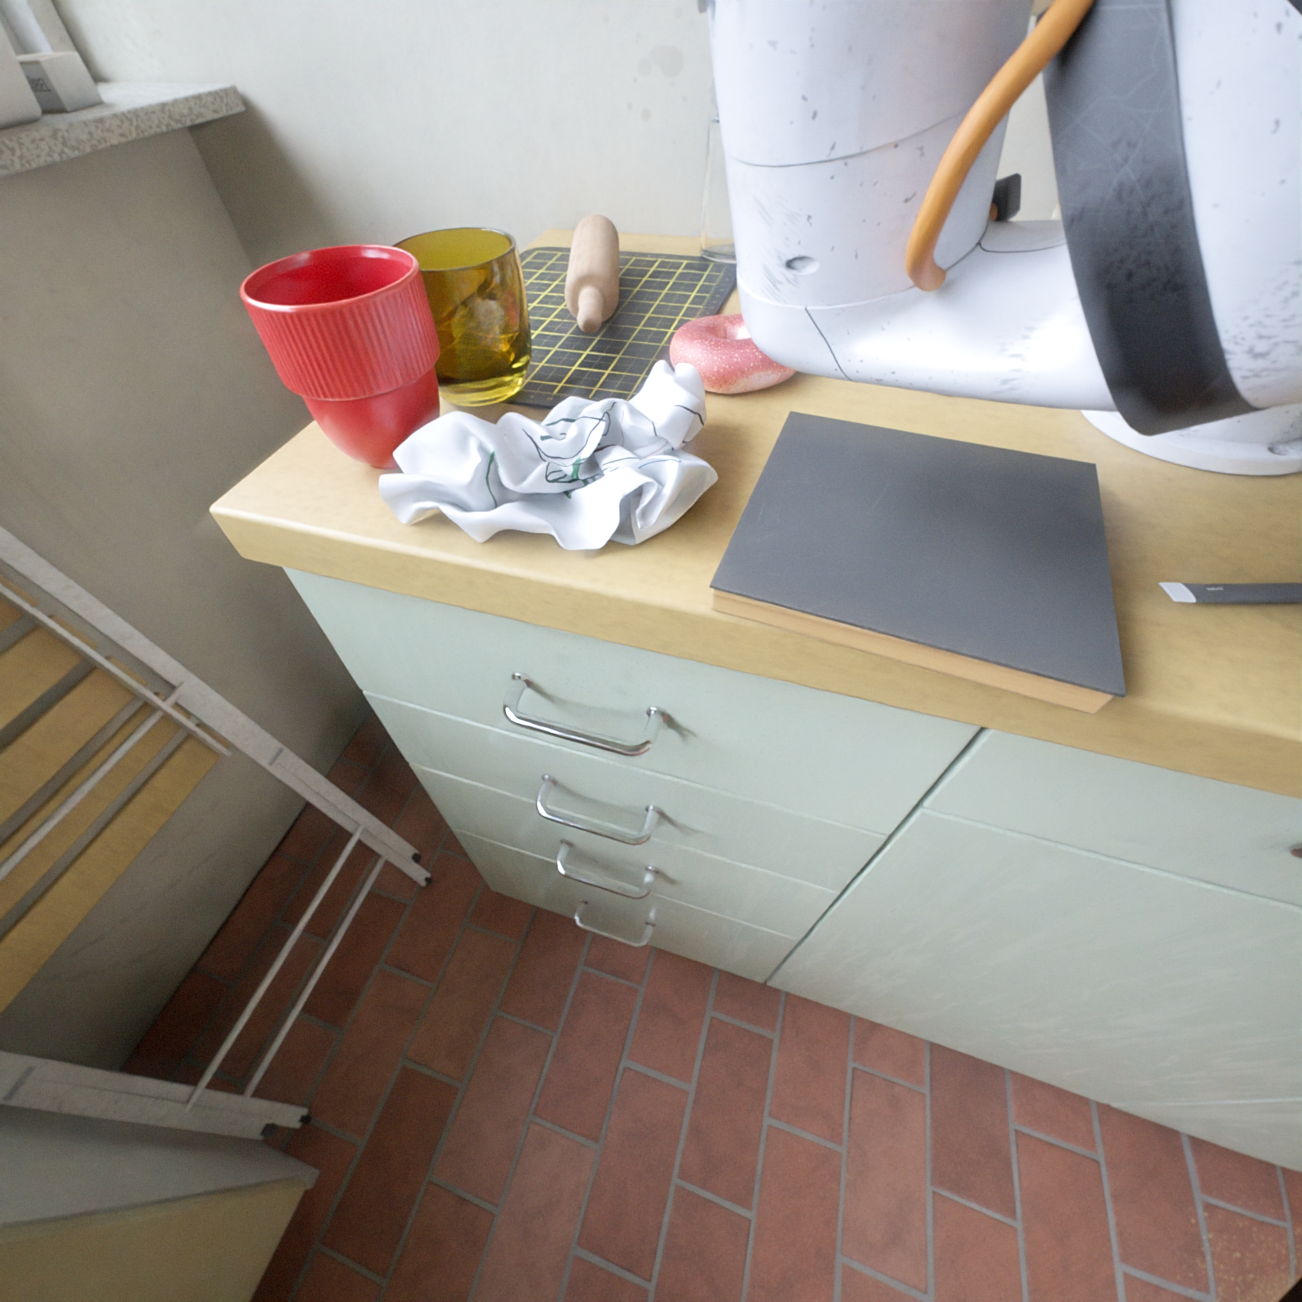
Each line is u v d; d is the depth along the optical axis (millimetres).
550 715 432
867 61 147
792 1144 798
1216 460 313
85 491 670
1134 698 230
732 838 493
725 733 376
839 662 265
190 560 808
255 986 949
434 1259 743
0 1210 420
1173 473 319
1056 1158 780
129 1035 886
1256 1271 705
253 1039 902
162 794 664
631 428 304
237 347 804
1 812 545
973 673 233
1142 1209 748
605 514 290
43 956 578
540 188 620
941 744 316
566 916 1000
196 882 938
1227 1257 716
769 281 204
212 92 616
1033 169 495
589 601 289
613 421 309
